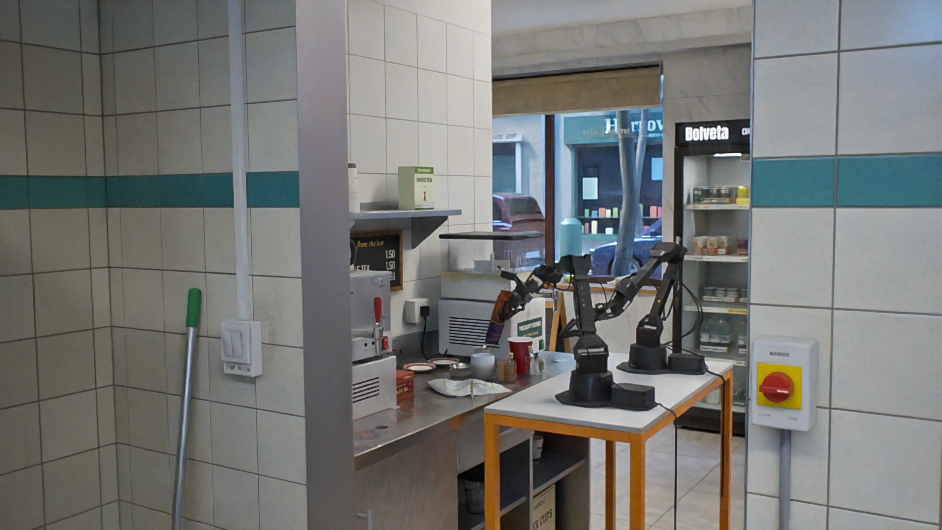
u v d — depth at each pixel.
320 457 1.908
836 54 1.262
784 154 1.310
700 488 4.498
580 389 2.552
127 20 2.082
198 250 2.009
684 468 4.826
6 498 1.984
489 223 3.767
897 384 1.251
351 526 2.007
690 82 6.014
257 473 1.962
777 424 1.283
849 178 1.264
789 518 1.345
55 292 2.067
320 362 1.897
